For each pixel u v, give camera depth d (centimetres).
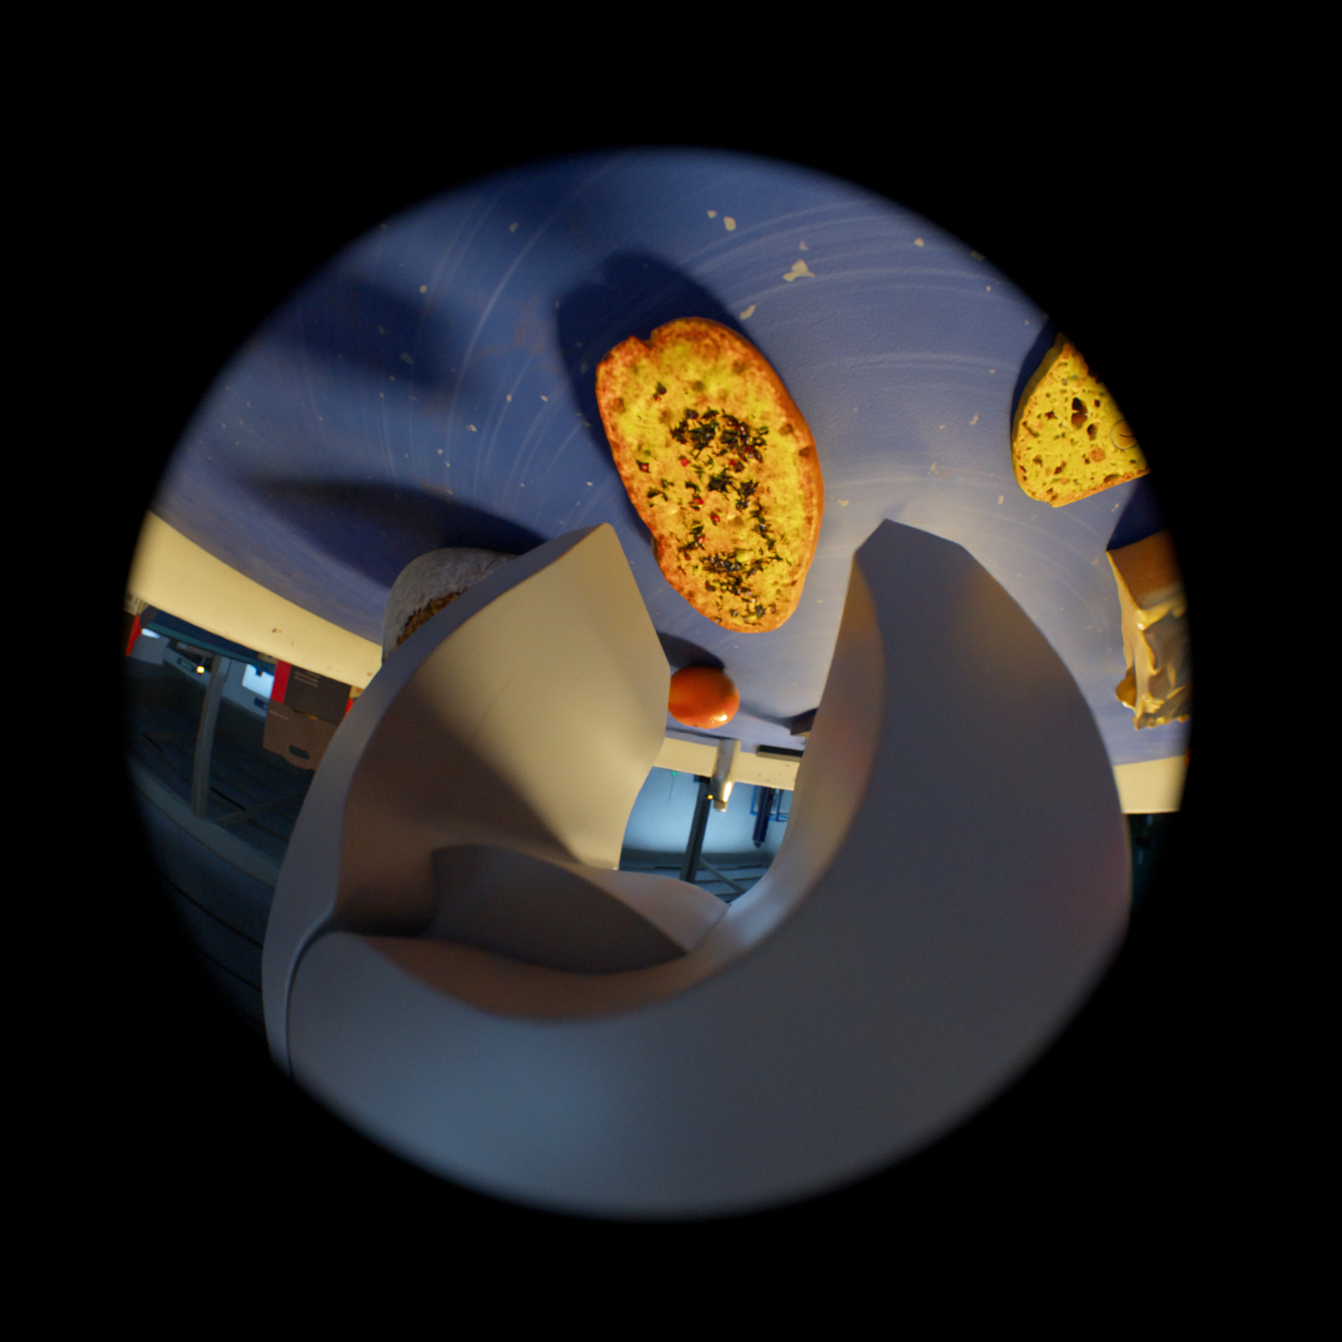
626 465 7.7
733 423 5.8
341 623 45.0
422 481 10.2
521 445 8.6
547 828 5.8
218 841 179.9
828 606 14.6
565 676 5.8
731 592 12.9
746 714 46.2
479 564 13.5
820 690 27.8
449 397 6.3
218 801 263.7
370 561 18.2
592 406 7.0
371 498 11.0
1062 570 5.4
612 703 7.3
